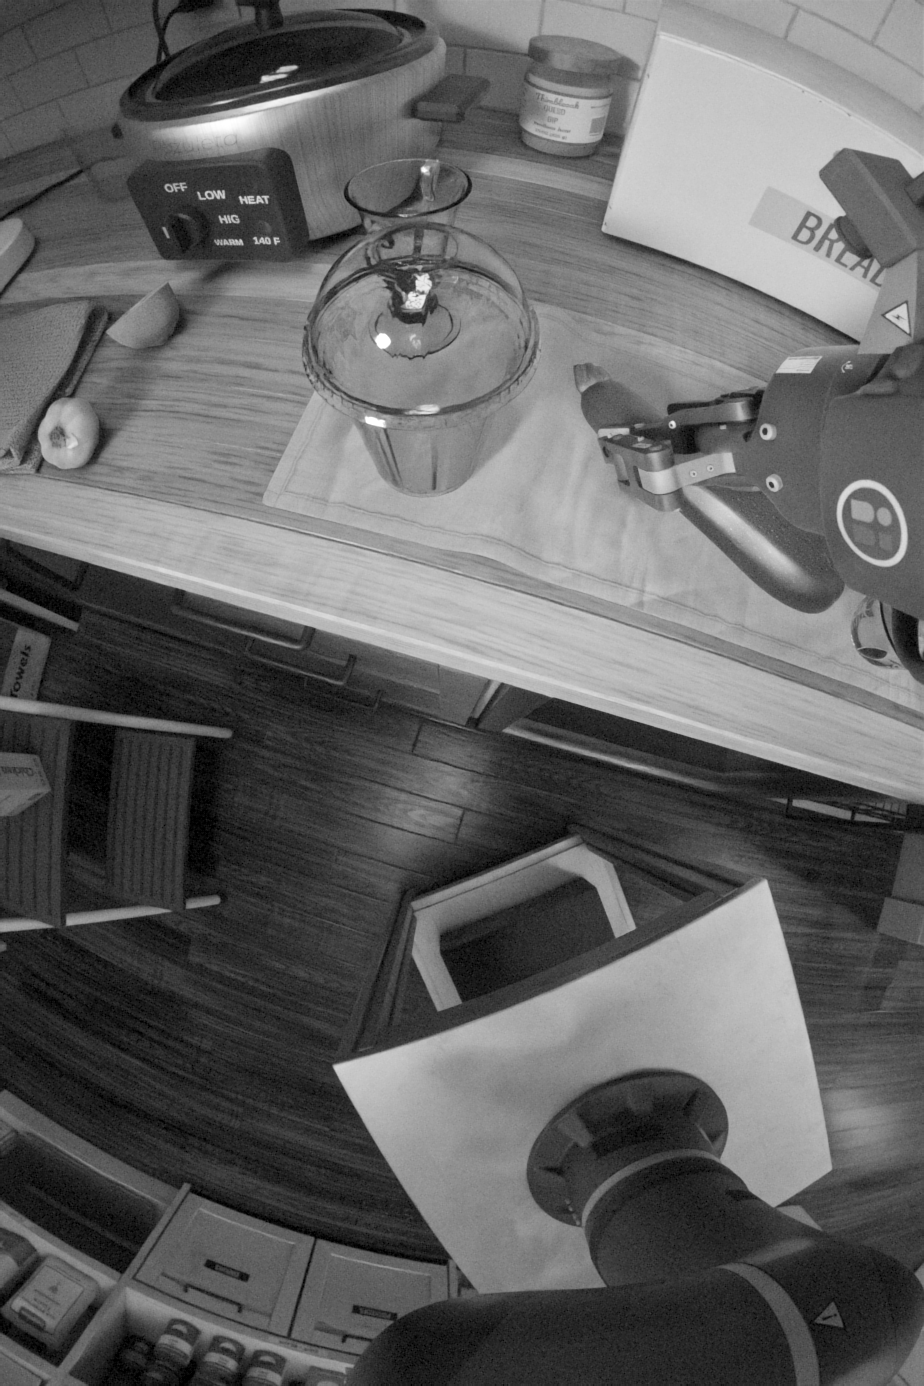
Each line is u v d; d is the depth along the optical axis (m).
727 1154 0.382
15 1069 0.961
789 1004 0.414
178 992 1.050
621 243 0.346
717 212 0.281
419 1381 0.083
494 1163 0.382
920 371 0.099
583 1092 0.398
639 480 0.212
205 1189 0.937
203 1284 0.614
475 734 1.182
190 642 1.198
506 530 0.285
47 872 0.658
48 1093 0.957
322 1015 1.059
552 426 0.302
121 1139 0.950
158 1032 1.026
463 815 1.150
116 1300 0.454
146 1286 0.532
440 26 0.290
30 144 0.395
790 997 0.415
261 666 1.194
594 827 1.003
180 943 1.073
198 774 1.146
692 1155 0.306
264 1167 0.966
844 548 0.121
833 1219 0.915
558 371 0.306
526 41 0.295
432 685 0.716
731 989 0.418
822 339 0.339
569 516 0.296
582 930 0.877
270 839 1.127
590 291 0.332
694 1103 0.378
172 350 0.315
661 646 0.286
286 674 1.192
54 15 0.187
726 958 0.423
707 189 0.265
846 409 0.106
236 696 1.180
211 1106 0.995
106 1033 1.014
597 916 0.882
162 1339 0.418
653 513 0.299
